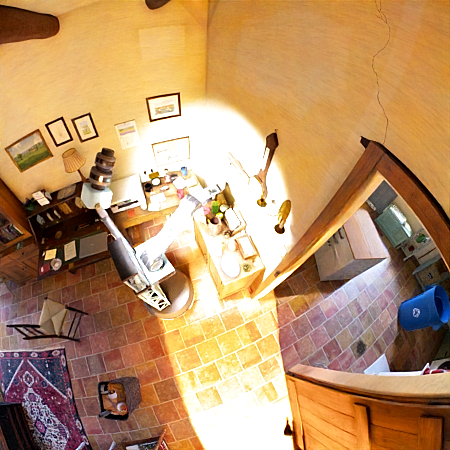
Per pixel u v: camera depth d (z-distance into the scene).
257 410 1.524
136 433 1.254
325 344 1.939
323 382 1.125
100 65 0.964
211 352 1.875
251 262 1.623
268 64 0.739
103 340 1.806
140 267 1.280
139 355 1.777
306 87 0.621
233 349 1.906
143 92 1.337
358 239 1.885
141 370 1.687
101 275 2.241
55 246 1.604
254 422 1.441
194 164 2.326
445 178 0.274
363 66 0.361
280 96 0.782
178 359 1.804
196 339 1.944
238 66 0.959
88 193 0.773
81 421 1.178
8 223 1.283
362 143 0.512
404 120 0.335
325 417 0.918
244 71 0.933
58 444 0.841
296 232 1.075
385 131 0.412
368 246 1.842
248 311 2.157
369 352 1.834
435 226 0.327
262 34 0.650
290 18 0.463
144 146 1.809
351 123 0.519
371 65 0.334
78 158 1.378
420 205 0.363
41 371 1.385
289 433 1.301
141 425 1.324
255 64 0.820
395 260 2.656
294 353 1.889
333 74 0.479
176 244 2.584
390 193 2.851
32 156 1.200
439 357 1.421
